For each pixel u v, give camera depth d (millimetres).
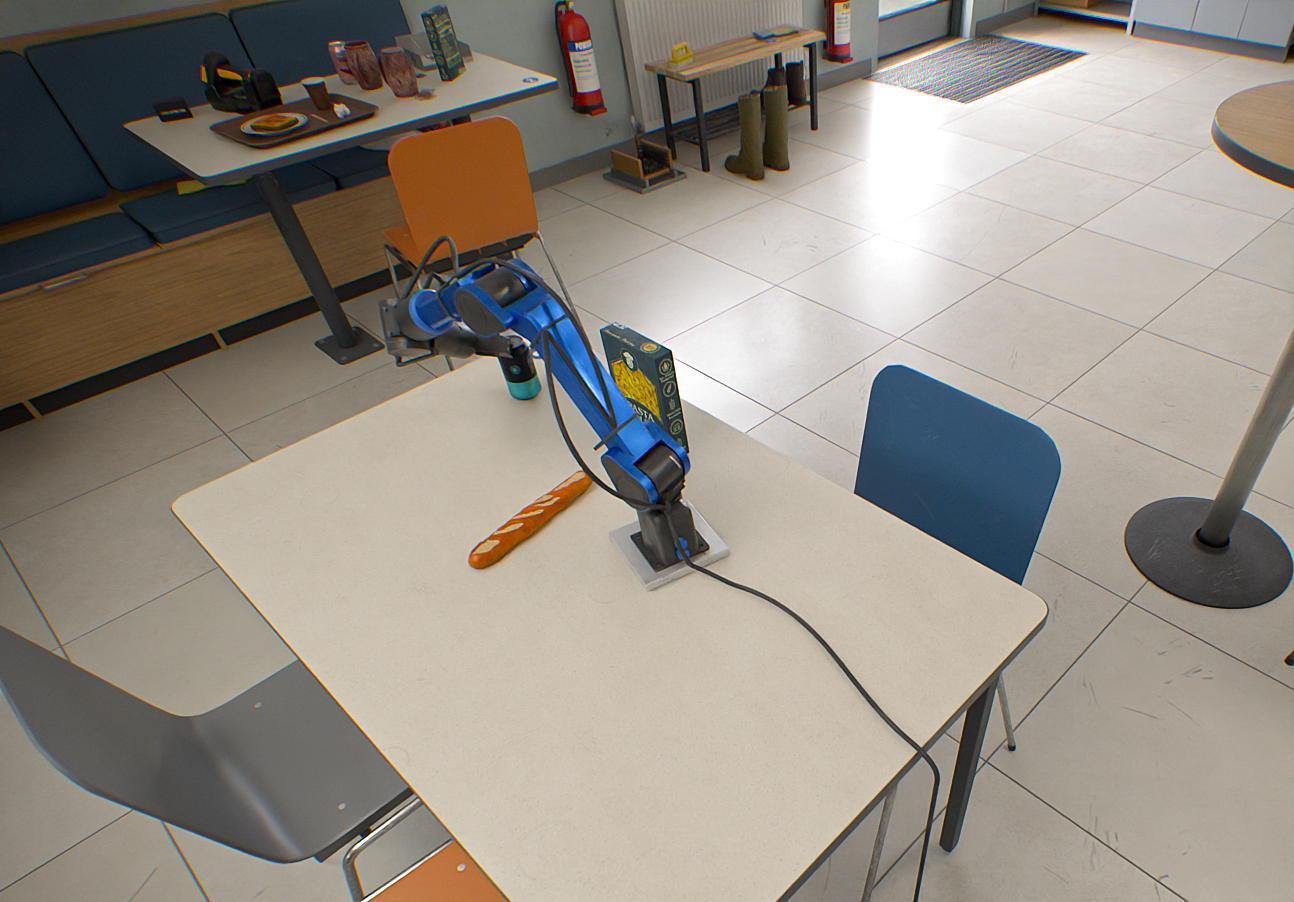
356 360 2975
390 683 1029
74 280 2574
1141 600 2109
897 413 1432
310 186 2952
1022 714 1872
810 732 970
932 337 3027
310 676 1413
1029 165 4182
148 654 2032
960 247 3542
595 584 1143
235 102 2579
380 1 3154
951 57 5556
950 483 1420
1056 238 3589
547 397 1466
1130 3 6110
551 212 3864
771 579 1145
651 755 951
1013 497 1340
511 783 928
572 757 951
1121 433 2603
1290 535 2267
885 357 2937
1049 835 1668
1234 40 5435
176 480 2508
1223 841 1653
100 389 2837
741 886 842
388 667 1046
